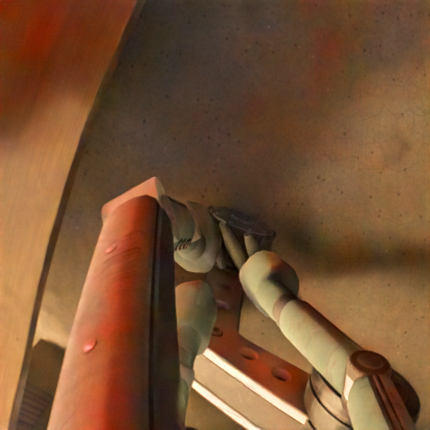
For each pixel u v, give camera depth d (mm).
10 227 246
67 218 466
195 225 128
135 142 477
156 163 488
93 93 251
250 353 309
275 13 495
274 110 517
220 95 496
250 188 526
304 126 530
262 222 516
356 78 537
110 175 474
